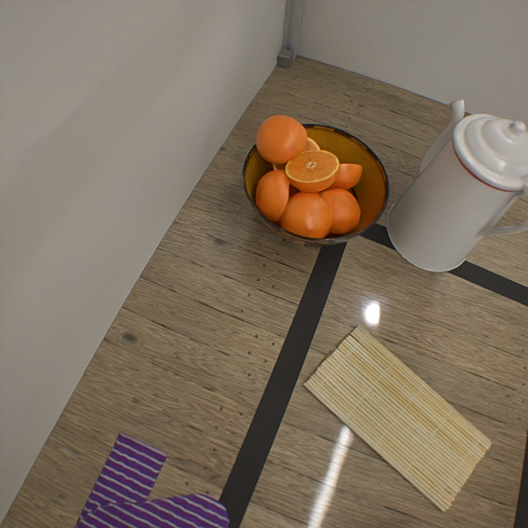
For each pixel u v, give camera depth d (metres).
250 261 0.528
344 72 0.731
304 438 0.428
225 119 0.589
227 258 0.528
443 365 0.473
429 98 0.711
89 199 0.336
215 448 0.418
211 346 0.472
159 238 0.527
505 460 0.420
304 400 0.448
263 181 0.461
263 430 0.430
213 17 0.412
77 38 0.242
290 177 0.445
